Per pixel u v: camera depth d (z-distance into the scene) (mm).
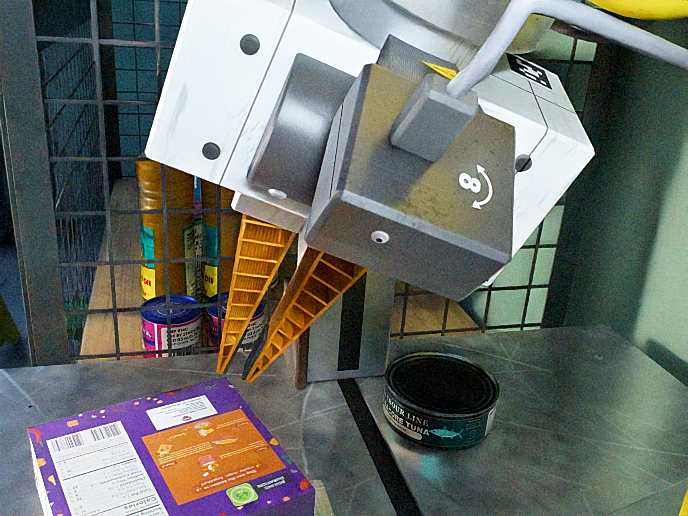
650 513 412
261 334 322
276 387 530
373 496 423
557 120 222
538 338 635
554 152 216
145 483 365
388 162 142
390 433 484
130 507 348
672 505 420
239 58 200
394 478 469
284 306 301
